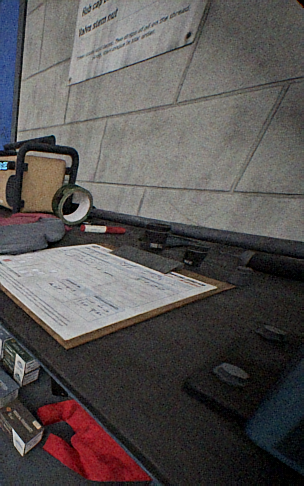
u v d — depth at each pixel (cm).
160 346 20.2
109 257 40.9
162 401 15.1
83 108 85.4
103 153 82.1
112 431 13.6
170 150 65.6
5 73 116.8
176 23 60.4
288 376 10.8
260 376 16.4
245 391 15.1
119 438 13.2
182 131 62.8
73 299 25.9
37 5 94.9
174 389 16.0
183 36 59.7
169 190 67.4
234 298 30.0
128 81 71.6
